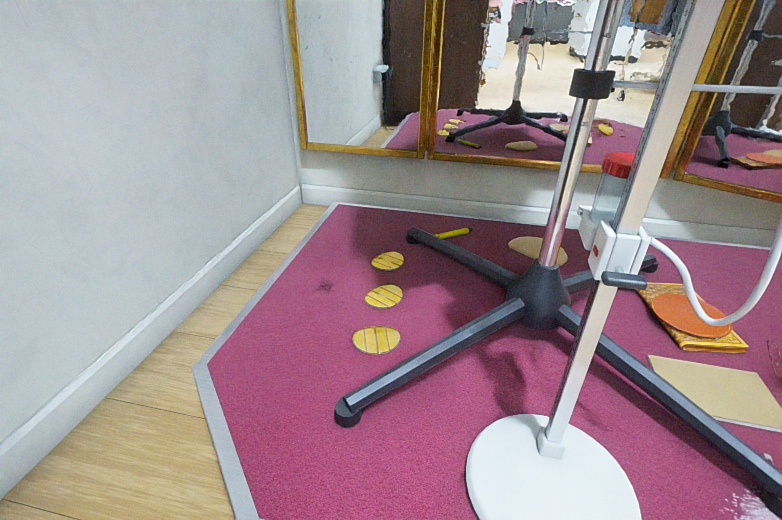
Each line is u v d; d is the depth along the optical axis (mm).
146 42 783
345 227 1042
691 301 388
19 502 618
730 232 1274
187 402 773
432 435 540
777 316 762
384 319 738
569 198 589
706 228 1283
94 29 680
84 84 675
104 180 732
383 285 822
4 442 621
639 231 340
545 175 1318
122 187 771
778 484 458
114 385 799
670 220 1303
